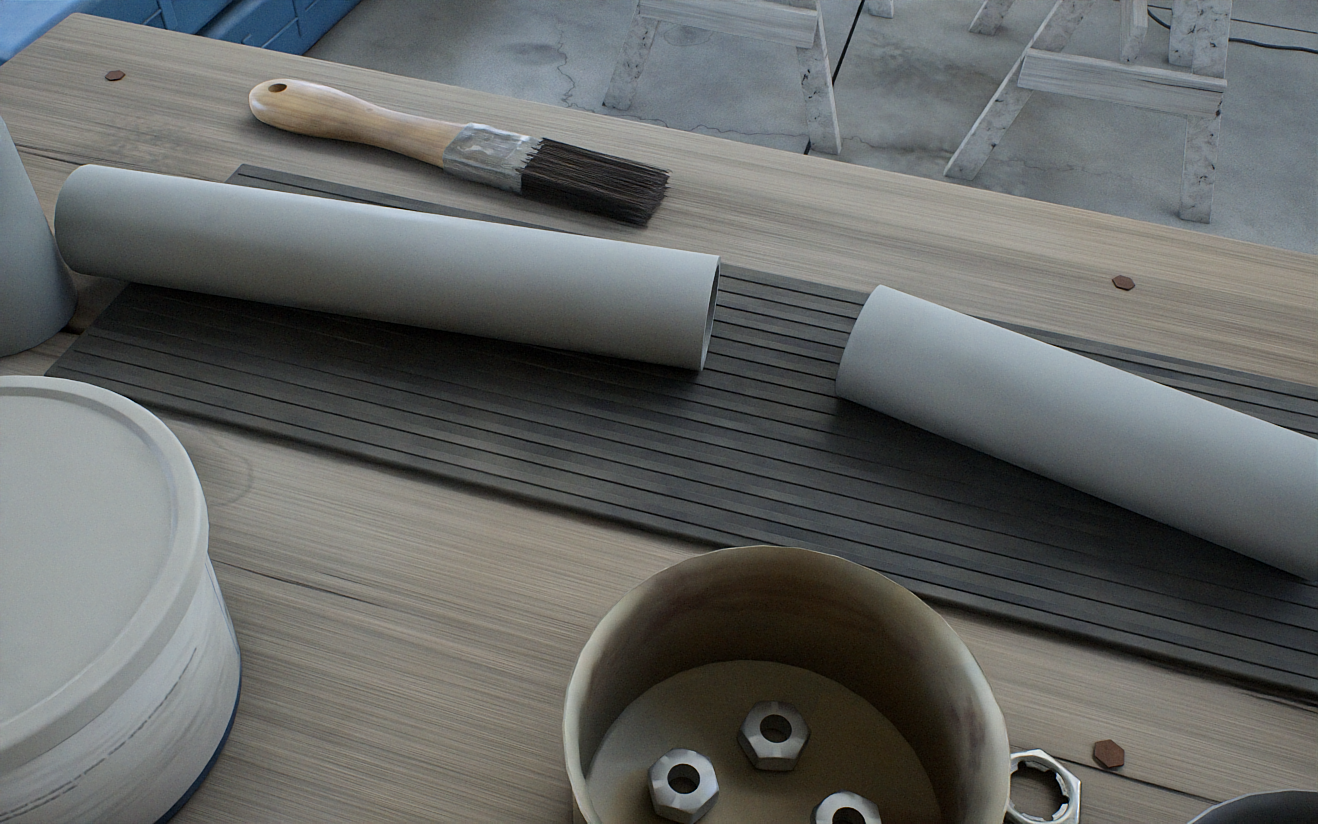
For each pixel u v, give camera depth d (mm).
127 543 273
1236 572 368
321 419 398
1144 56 2329
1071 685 342
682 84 2192
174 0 1802
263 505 377
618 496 379
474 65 2212
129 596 263
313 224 408
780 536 370
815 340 434
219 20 1960
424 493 383
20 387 305
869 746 323
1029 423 369
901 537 372
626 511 375
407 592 356
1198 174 1889
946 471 392
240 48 571
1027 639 352
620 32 2319
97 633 256
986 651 349
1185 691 342
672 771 308
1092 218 500
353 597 354
